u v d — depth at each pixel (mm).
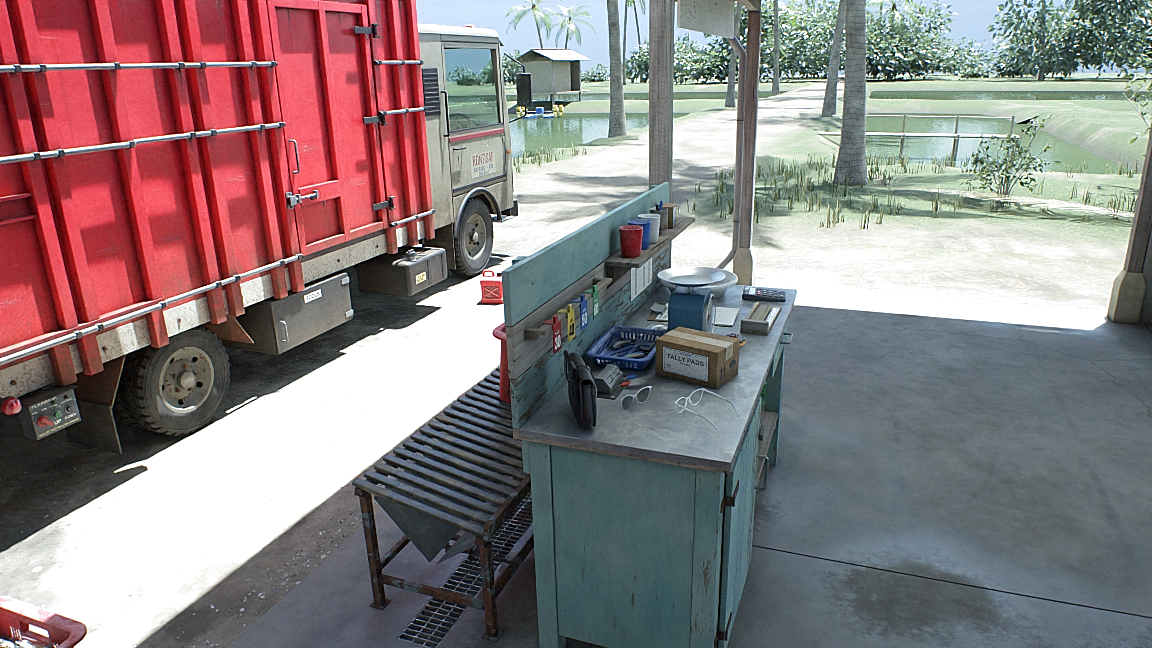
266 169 4102
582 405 2011
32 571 2807
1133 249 5019
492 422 3142
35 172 2840
